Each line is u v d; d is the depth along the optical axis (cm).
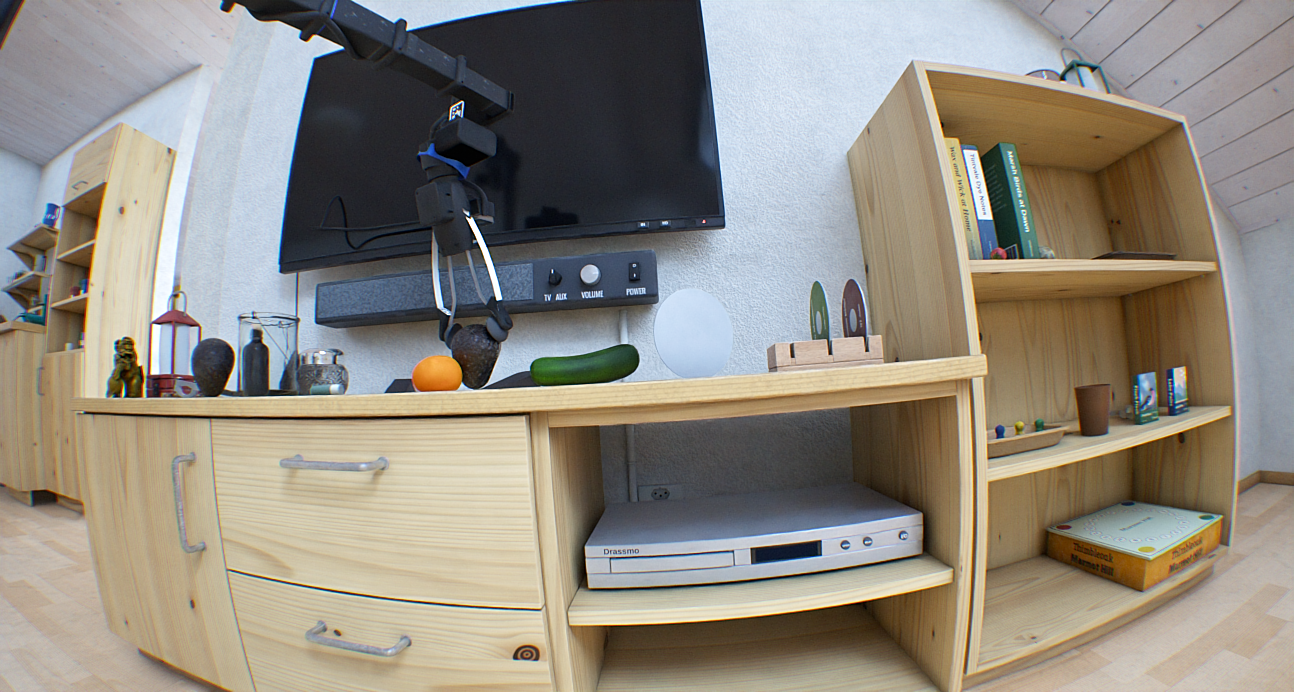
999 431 70.2
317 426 51.1
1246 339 93.0
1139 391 67.0
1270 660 27.6
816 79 101.3
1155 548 58.5
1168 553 56.9
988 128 81.6
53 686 28.6
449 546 49.5
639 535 61.5
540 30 95.4
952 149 70.9
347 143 93.4
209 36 167.5
